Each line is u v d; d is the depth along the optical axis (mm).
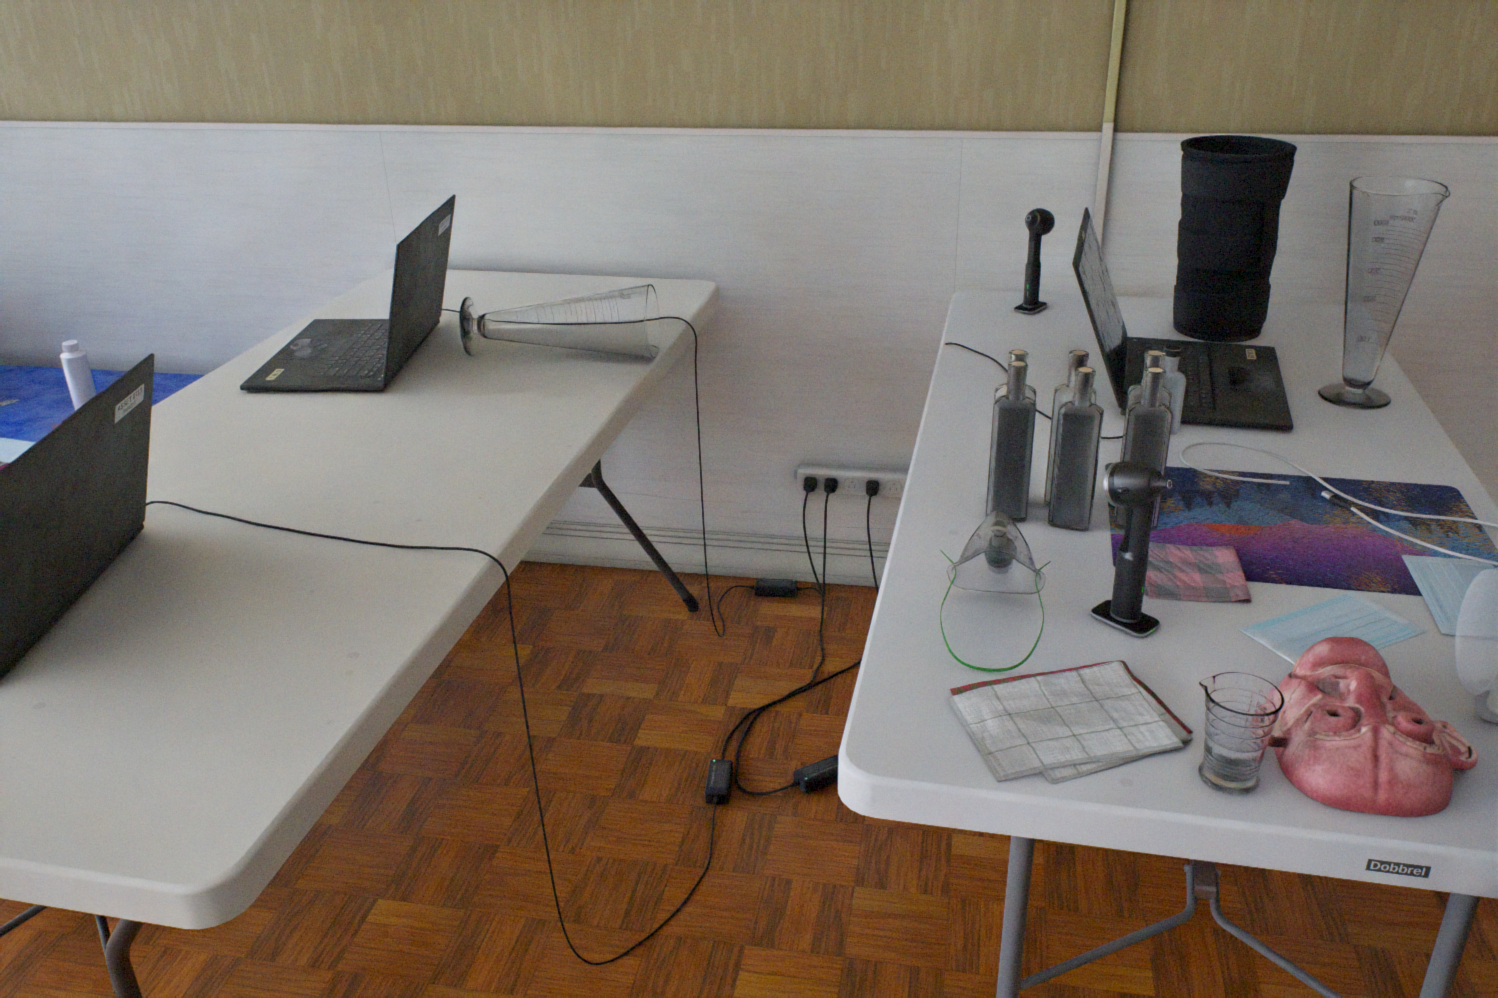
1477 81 2239
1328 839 1075
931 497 1674
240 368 2189
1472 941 1908
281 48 2618
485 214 2688
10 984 1896
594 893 2040
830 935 1948
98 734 1241
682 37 2458
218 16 2612
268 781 1170
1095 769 1155
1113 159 2403
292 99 2663
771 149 2515
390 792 2280
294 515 1668
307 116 2673
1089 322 2310
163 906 1058
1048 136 2404
